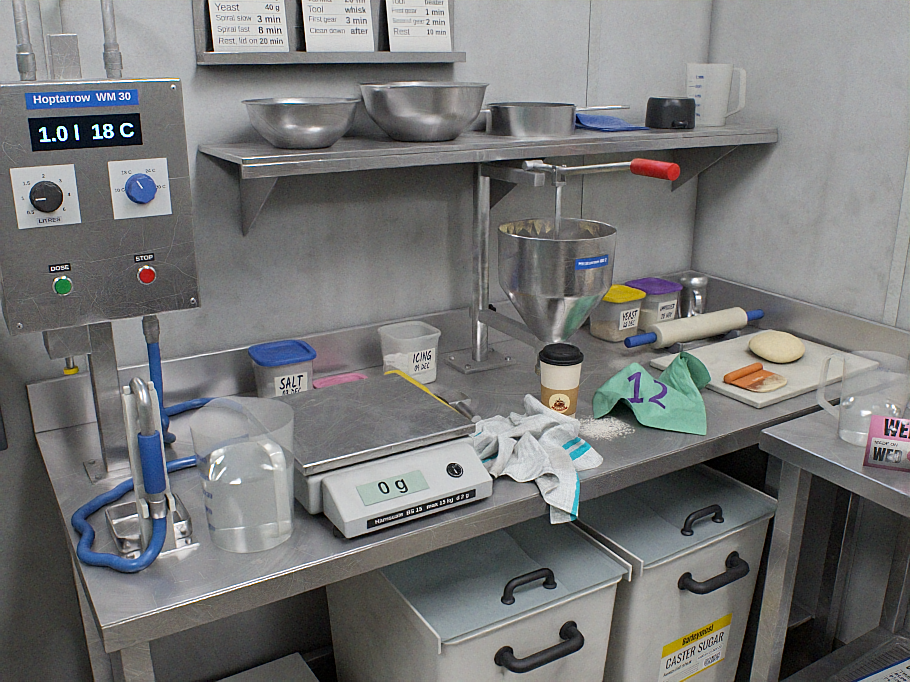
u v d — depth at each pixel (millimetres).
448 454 1391
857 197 1983
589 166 1562
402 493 1312
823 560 2238
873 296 1991
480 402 1788
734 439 1660
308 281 1862
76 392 1650
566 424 1522
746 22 2162
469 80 1931
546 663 1478
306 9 1671
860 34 1904
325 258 1868
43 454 1545
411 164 1609
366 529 1275
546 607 1500
